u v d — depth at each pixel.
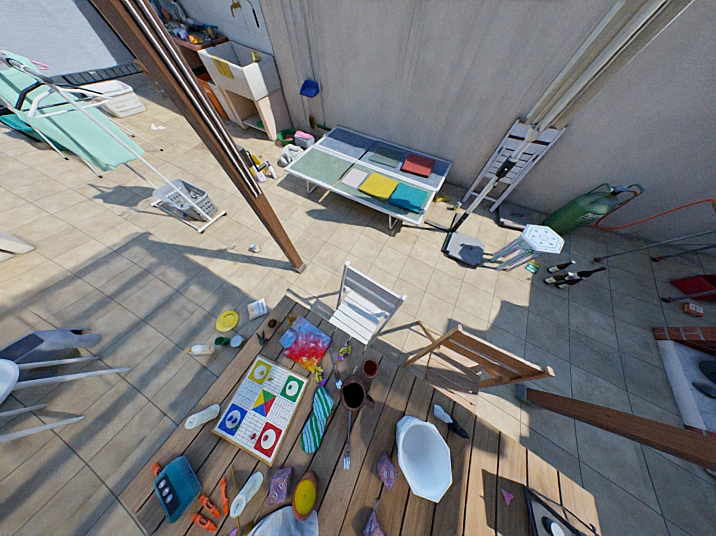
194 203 2.104
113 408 1.462
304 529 0.708
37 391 1.528
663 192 1.918
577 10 1.453
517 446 0.821
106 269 1.993
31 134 2.653
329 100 2.690
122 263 2.028
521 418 1.446
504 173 1.474
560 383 1.561
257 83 2.595
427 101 2.142
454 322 1.770
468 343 0.961
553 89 1.103
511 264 2.065
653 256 2.152
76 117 1.676
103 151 1.834
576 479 1.325
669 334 1.701
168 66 0.611
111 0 0.518
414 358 1.353
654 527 1.273
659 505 1.312
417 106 2.221
